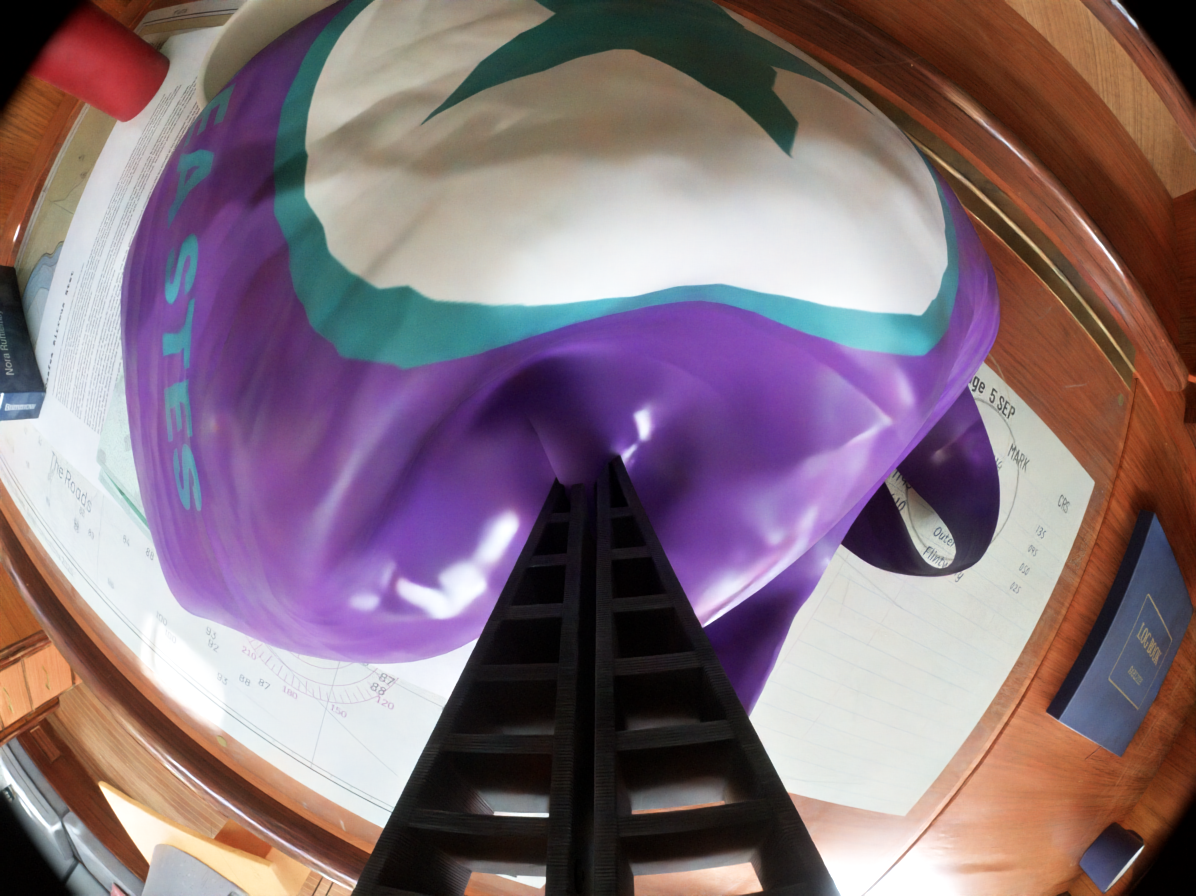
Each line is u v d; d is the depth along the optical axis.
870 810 0.224
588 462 0.089
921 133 0.194
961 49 0.189
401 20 0.072
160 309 0.088
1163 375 0.201
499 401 0.089
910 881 0.234
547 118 0.054
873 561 0.180
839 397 0.075
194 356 0.080
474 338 0.053
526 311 0.052
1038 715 0.223
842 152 0.057
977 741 0.223
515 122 0.056
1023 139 0.194
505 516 0.094
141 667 0.212
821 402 0.078
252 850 0.414
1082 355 0.205
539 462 0.092
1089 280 0.201
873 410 0.074
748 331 0.073
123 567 0.207
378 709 0.213
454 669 0.209
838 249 0.055
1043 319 0.203
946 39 0.189
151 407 0.096
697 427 0.094
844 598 0.212
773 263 0.055
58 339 0.192
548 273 0.050
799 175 0.052
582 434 0.089
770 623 0.176
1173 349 0.176
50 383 0.194
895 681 0.216
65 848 0.656
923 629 0.214
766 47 0.072
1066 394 0.207
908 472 0.203
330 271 0.060
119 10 0.160
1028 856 0.242
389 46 0.071
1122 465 0.211
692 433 0.095
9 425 0.197
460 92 0.064
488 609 0.103
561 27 0.065
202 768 0.202
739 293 0.061
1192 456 0.213
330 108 0.071
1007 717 0.222
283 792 0.219
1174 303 0.202
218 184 0.077
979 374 0.205
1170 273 0.200
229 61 0.110
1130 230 0.198
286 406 0.062
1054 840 0.243
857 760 0.220
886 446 0.079
